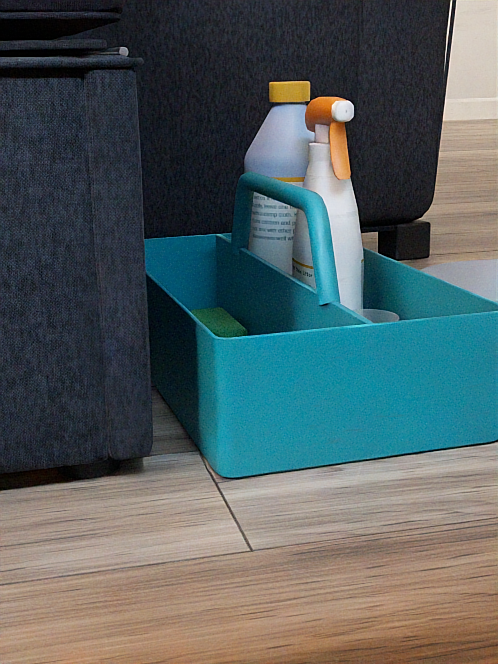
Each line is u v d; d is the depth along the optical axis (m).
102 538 0.591
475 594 0.521
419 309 0.841
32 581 0.545
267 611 0.509
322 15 1.242
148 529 0.601
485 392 0.709
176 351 0.762
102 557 0.568
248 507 0.629
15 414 0.631
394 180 1.341
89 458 0.656
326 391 0.672
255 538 0.587
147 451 0.662
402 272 0.866
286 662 0.465
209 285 1.048
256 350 0.649
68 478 0.678
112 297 0.627
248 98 1.230
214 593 0.527
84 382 0.640
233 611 0.510
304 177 0.928
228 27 1.200
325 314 0.746
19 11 0.580
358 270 0.865
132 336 0.638
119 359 0.639
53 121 0.594
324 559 0.561
